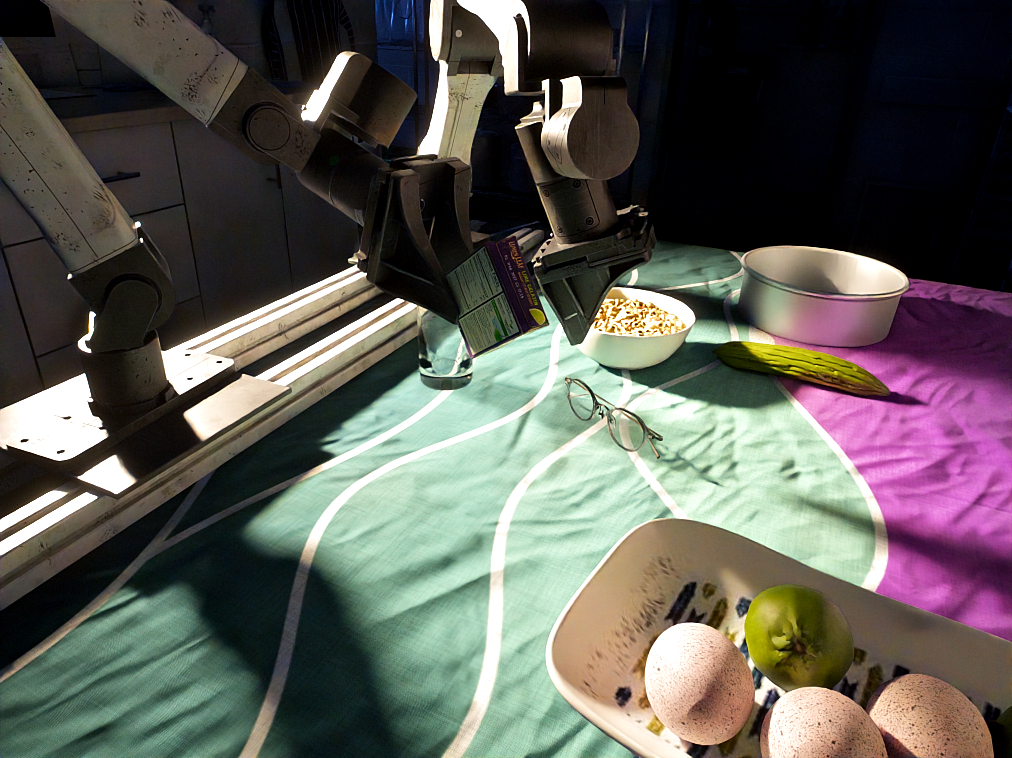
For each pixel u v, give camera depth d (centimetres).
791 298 92.3
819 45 514.2
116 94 183.2
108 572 52.3
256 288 205.8
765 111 506.5
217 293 193.3
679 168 601.3
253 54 251.3
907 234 372.7
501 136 433.6
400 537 56.8
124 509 56.3
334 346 80.2
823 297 90.1
